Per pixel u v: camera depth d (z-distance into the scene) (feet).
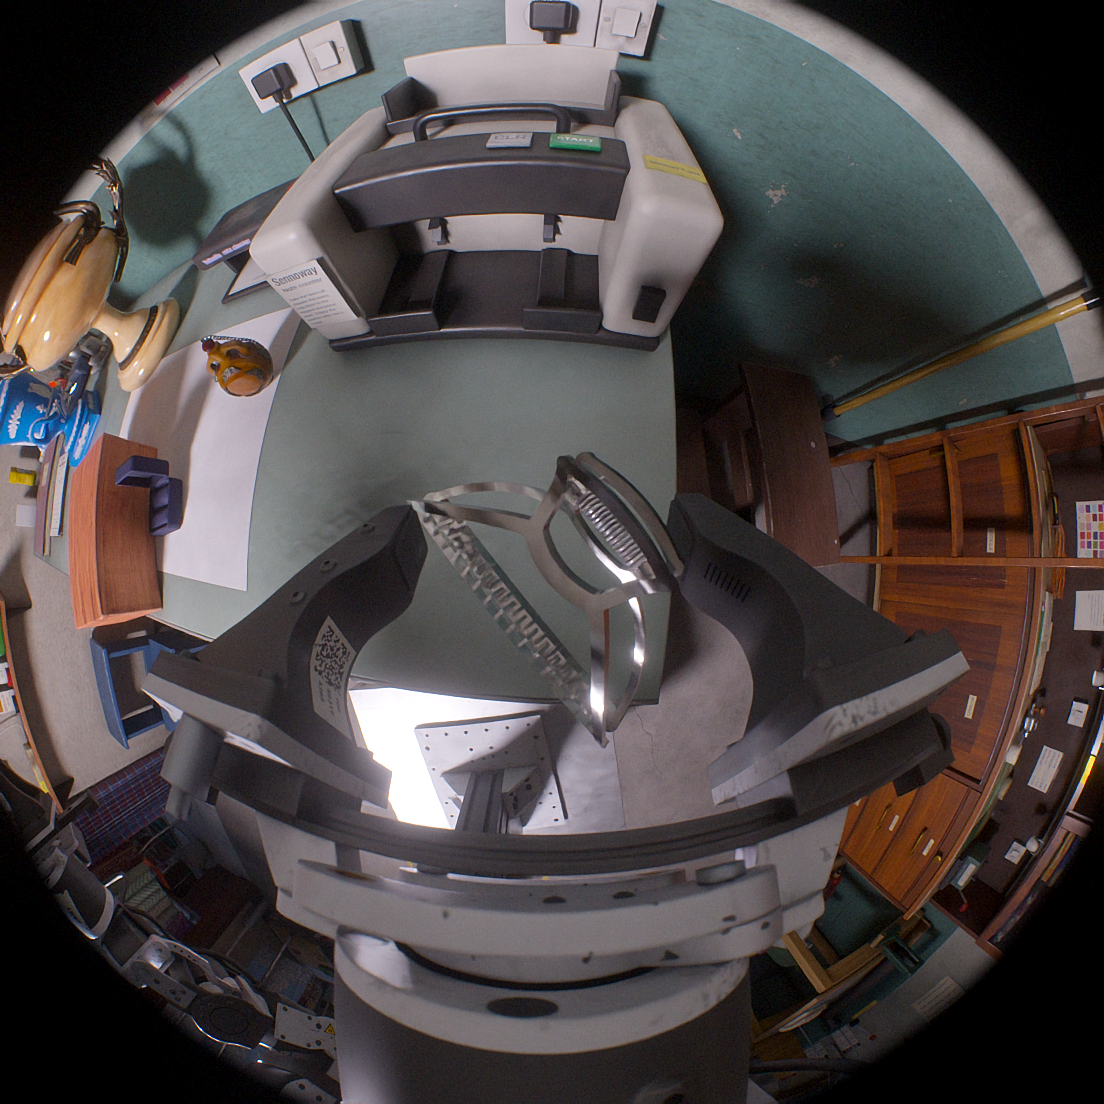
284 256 0.361
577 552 0.815
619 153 0.344
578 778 1.754
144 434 0.729
